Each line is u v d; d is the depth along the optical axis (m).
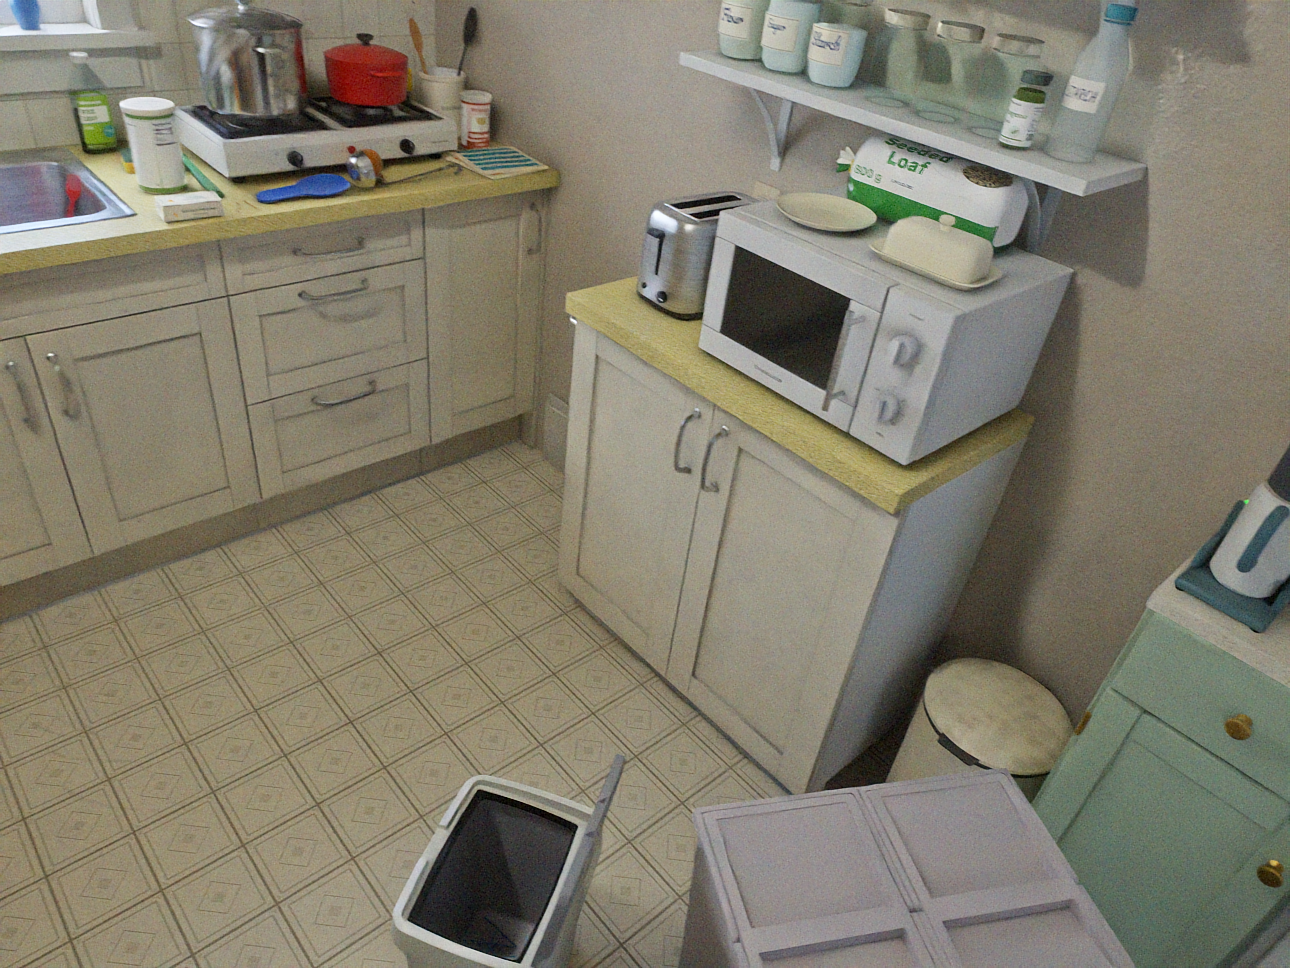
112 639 2.121
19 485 1.937
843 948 1.141
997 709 1.638
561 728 2.047
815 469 1.513
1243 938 1.305
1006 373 1.484
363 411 2.439
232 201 1.989
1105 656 1.676
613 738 2.040
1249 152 1.263
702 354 1.668
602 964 1.628
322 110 2.295
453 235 2.350
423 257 2.328
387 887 1.703
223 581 2.315
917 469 1.422
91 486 2.035
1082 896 1.211
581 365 1.919
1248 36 1.222
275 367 2.200
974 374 1.397
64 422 1.926
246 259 2.020
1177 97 1.306
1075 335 1.527
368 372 2.378
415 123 2.280
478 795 1.473
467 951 1.250
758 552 1.700
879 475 1.396
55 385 1.877
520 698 2.105
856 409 1.431
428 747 1.968
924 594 1.686
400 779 1.896
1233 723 1.187
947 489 1.486
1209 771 1.262
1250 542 1.158
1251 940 1.317
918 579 1.619
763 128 1.872
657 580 1.966
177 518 2.219
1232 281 1.329
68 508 2.025
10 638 2.092
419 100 2.707
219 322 2.042
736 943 1.113
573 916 1.324
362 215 2.100
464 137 2.462
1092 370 1.524
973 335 1.321
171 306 1.961
